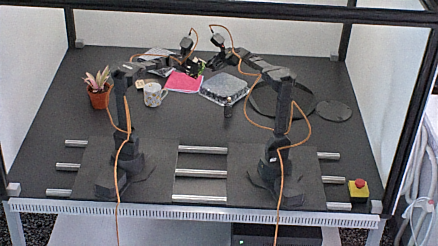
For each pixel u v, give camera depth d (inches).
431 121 109.57
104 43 123.87
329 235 118.90
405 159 80.64
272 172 88.18
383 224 88.68
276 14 68.50
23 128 96.55
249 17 68.45
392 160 87.94
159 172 90.47
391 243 130.18
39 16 102.13
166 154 94.11
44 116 102.55
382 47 96.30
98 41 123.61
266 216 86.05
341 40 121.08
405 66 84.09
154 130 100.84
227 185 88.83
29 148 95.22
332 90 114.21
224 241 116.16
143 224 118.80
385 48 94.55
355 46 115.17
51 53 110.68
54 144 96.38
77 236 115.30
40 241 125.56
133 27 121.55
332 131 103.20
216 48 124.13
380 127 95.13
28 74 97.73
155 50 118.24
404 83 84.16
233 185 88.90
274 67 84.94
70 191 86.49
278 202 83.92
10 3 67.91
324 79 117.42
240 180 89.90
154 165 91.22
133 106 106.39
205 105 107.81
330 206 86.76
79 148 95.86
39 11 101.99
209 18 120.06
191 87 112.22
